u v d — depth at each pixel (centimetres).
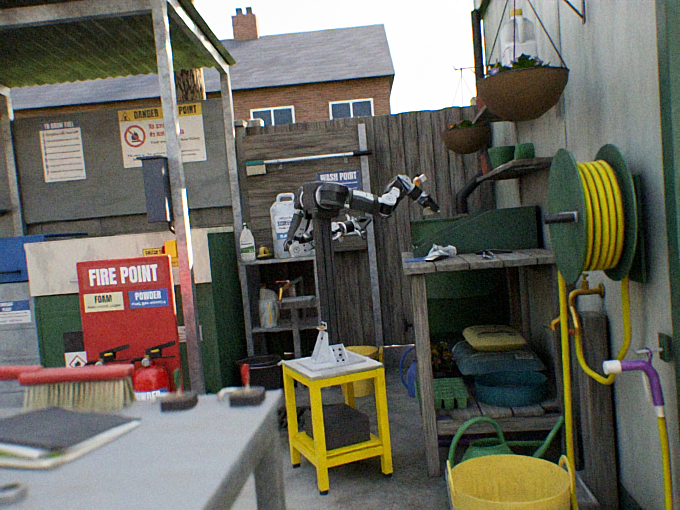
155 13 320.7
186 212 329.4
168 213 320.3
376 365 257.4
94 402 92.9
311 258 401.6
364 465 276.3
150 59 426.5
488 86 206.9
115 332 304.2
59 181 458.2
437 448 256.6
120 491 61.4
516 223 298.9
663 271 166.1
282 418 360.0
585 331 213.2
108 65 430.5
